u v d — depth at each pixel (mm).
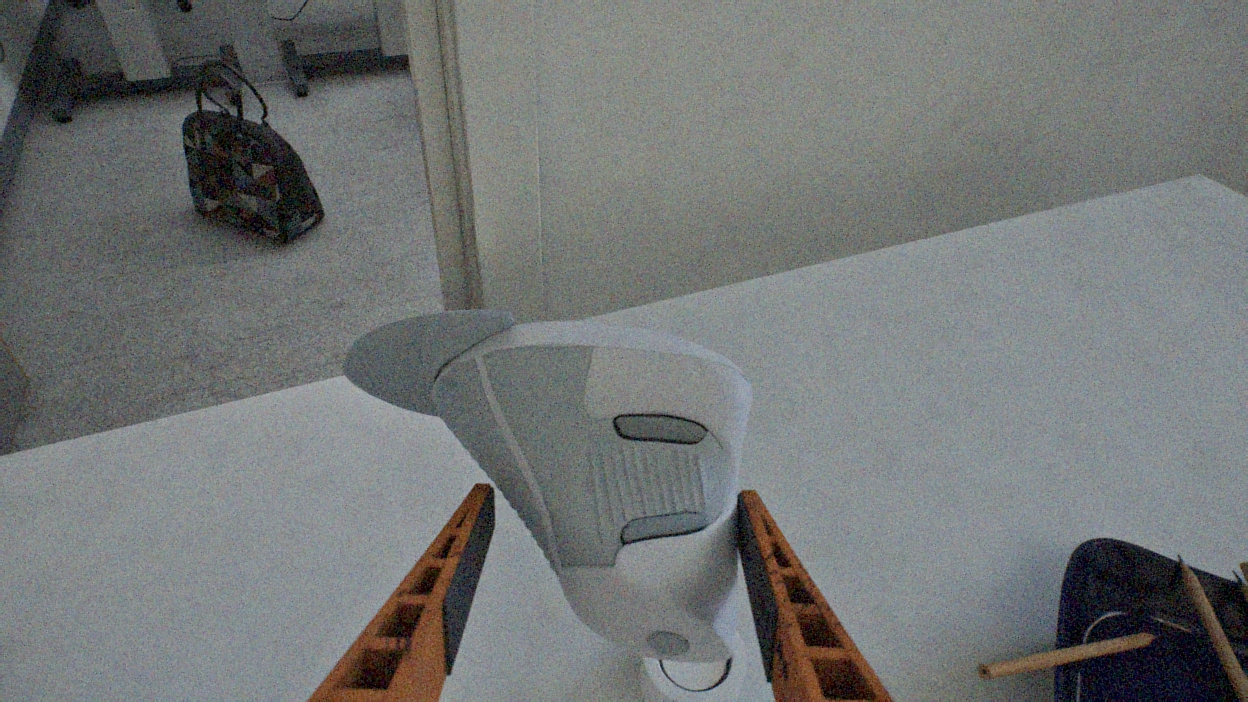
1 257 2117
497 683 453
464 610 164
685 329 714
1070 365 703
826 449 608
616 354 180
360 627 475
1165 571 493
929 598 511
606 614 183
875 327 731
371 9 3821
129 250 2173
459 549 165
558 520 183
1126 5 1031
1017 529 559
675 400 182
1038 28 991
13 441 1631
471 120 737
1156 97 1186
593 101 794
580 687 454
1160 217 922
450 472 571
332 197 2448
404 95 3067
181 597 485
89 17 3528
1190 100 1228
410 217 2382
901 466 599
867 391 662
